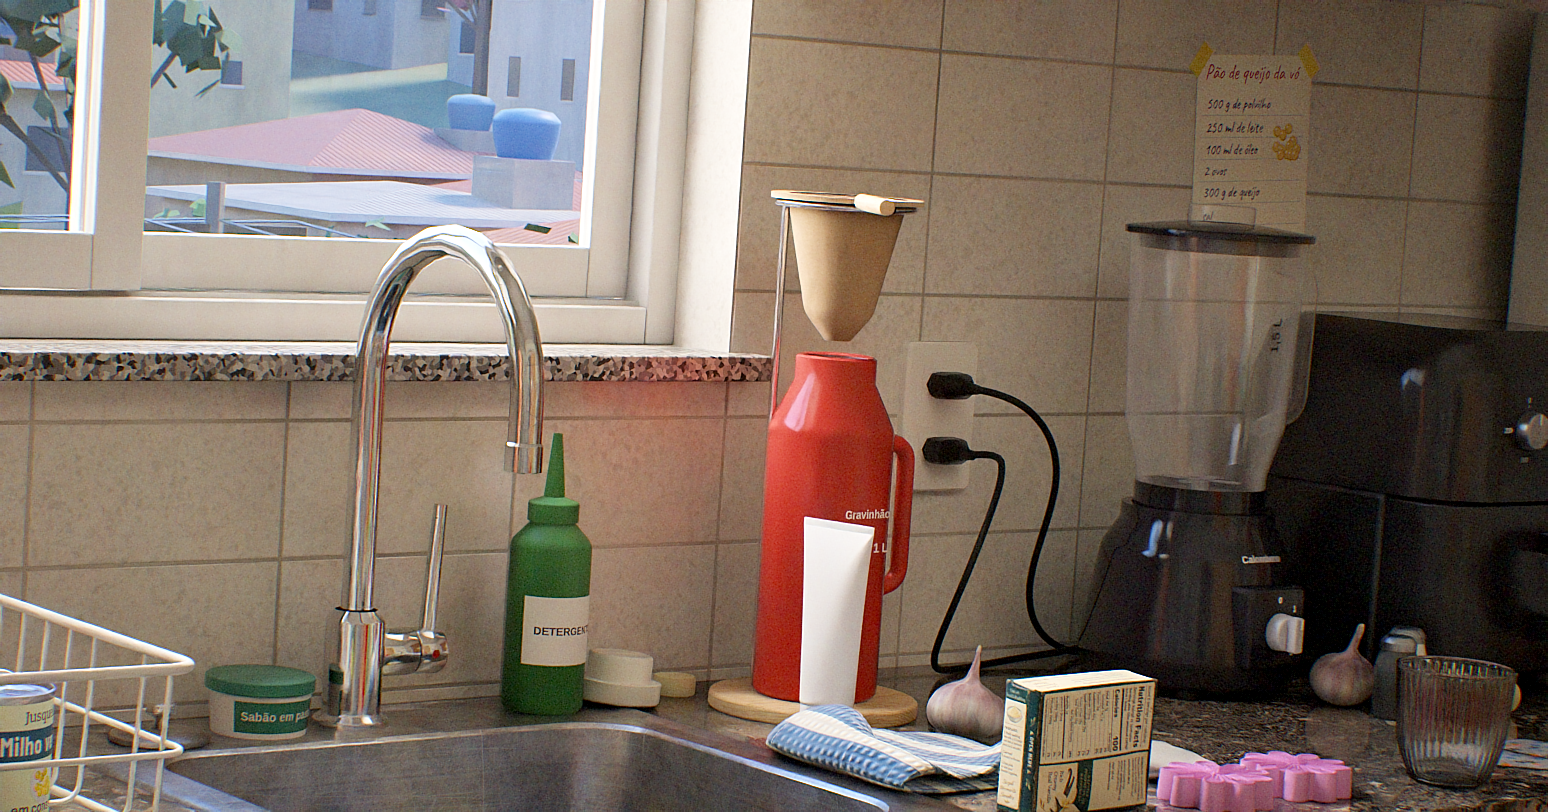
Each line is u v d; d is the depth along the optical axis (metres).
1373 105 3.082
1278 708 2.706
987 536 2.834
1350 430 2.814
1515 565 2.795
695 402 2.618
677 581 2.627
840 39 2.669
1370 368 2.802
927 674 2.757
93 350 2.262
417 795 2.344
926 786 2.270
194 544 2.349
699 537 2.636
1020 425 2.844
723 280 2.640
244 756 2.254
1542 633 2.806
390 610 2.460
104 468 2.298
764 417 2.665
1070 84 2.835
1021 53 2.795
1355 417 2.810
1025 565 2.866
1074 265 2.863
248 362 2.328
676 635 2.633
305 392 2.393
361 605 2.346
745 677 2.612
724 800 2.347
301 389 2.390
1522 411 2.778
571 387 2.541
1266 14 2.977
